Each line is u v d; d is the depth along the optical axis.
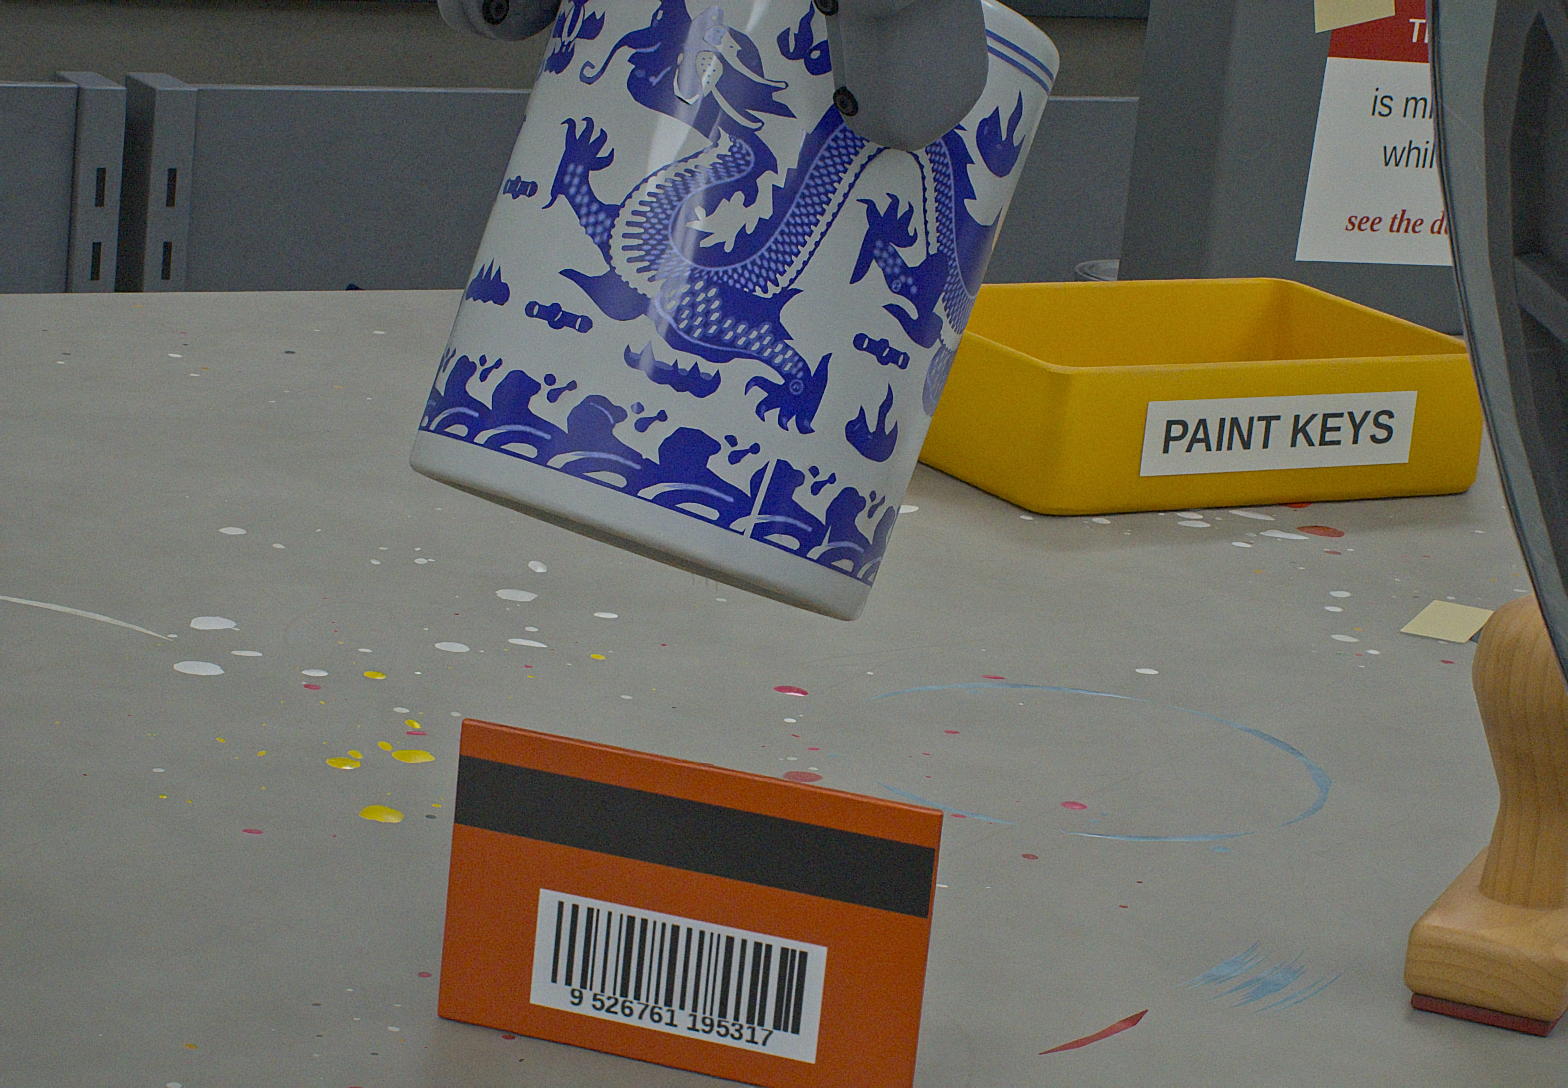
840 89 0.727
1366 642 1.095
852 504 0.761
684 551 0.745
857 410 0.756
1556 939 0.837
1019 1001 0.827
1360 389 1.224
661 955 0.773
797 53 0.745
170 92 3.035
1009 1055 0.799
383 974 0.808
